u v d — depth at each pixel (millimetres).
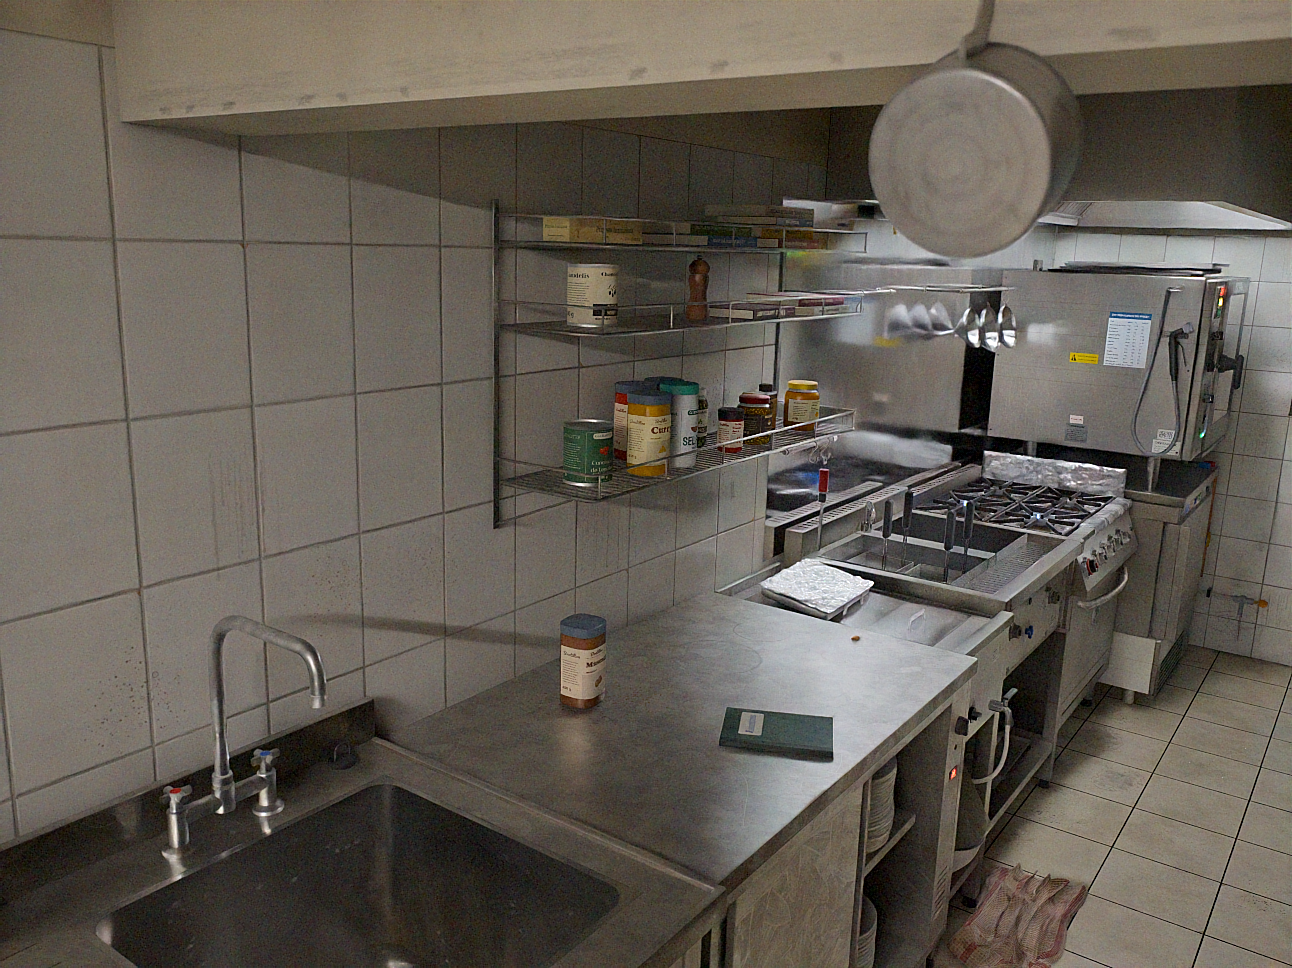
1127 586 4218
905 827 2403
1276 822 3436
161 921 1483
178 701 1638
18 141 1336
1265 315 4616
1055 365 4234
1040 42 747
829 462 3390
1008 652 3081
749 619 2638
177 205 1517
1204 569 4919
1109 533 3866
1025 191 702
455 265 1966
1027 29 750
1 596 1402
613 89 982
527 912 1630
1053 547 3457
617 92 1001
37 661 1453
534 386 2195
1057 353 4222
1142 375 4053
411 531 1978
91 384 1456
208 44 1296
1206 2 685
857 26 821
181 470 1584
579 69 980
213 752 1595
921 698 2204
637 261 2415
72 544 1468
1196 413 3968
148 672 1590
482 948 1707
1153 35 705
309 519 1786
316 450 1776
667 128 2431
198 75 1318
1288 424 4630
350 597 1883
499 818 1679
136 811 1564
